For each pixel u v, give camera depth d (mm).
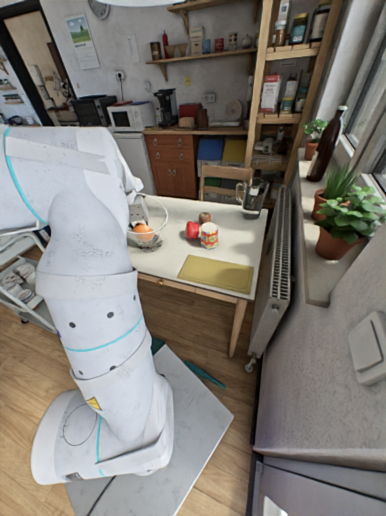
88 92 2625
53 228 205
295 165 1493
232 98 2137
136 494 505
